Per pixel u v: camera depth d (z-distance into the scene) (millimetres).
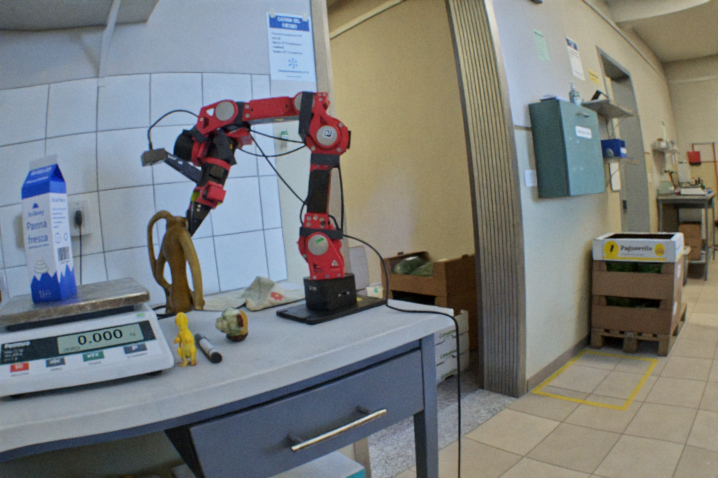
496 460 1556
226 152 802
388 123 3474
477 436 1778
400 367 739
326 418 648
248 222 1196
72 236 863
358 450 1439
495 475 1451
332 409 654
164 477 1022
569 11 2586
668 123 4789
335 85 3940
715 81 4444
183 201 1081
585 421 1687
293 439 593
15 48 740
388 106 3444
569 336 2422
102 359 495
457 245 3101
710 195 3470
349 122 3856
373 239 3818
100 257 947
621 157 2290
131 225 997
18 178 791
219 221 1144
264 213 1225
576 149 2032
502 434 1754
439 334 2398
